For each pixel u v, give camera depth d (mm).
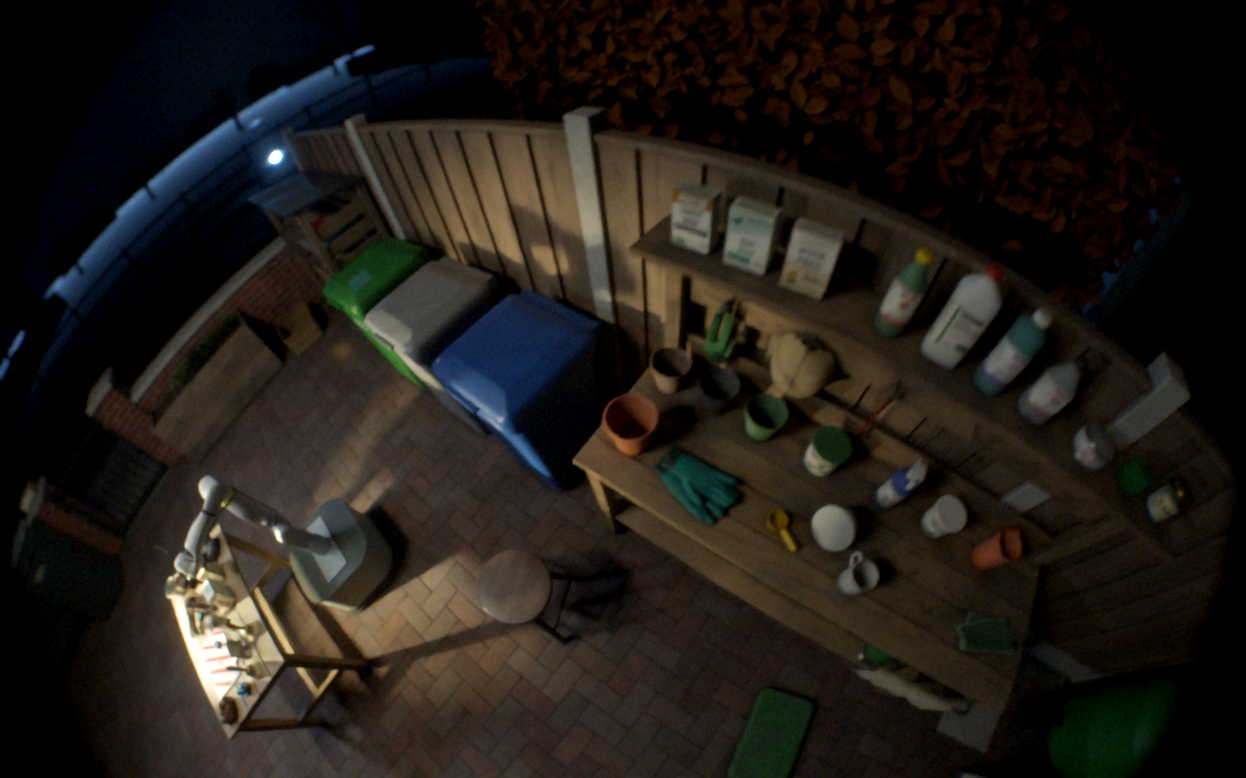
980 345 711
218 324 2305
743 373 1294
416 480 2165
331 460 2287
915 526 1032
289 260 2749
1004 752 1066
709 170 875
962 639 819
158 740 1201
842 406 1171
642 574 1817
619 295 1463
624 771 1358
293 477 2245
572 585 1815
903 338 726
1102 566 727
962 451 946
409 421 2385
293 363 2836
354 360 2741
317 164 2155
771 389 1263
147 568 1902
